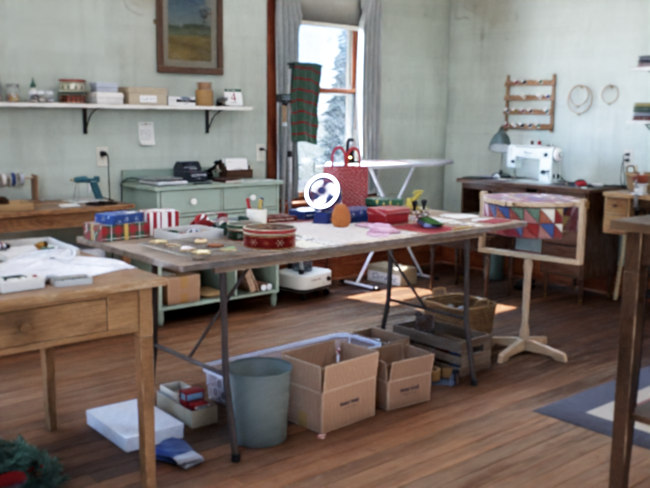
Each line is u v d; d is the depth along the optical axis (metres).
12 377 3.788
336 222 3.474
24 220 4.089
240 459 2.931
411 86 6.408
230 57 5.284
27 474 2.695
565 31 5.827
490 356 4.023
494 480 2.792
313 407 3.190
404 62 6.323
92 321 2.397
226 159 5.204
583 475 2.841
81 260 2.741
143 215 3.220
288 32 5.504
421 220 3.538
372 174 5.766
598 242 5.431
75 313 2.358
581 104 5.736
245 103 5.406
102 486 2.706
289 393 3.095
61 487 2.694
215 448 3.024
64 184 4.667
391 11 6.162
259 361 3.206
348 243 3.063
